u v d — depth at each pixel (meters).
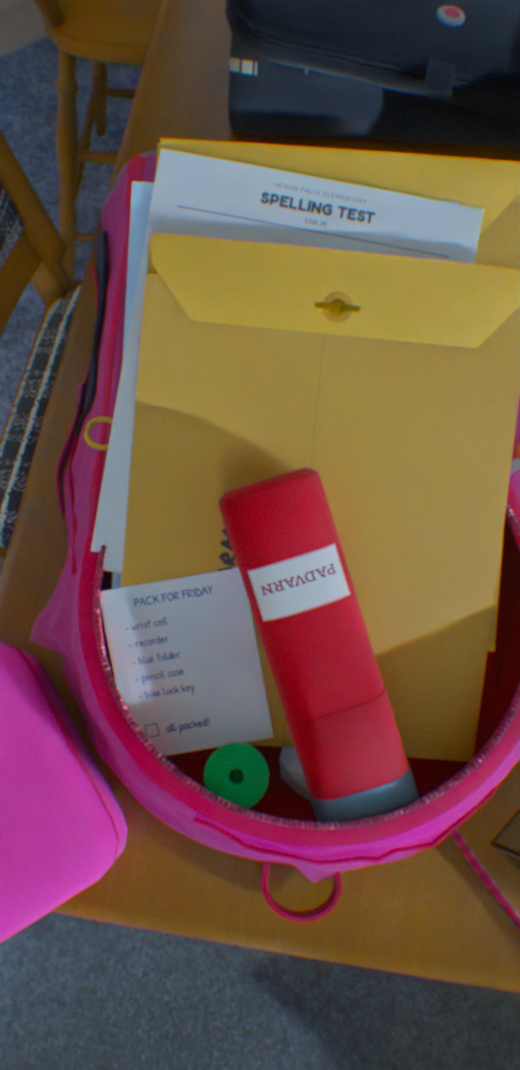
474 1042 1.090
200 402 0.423
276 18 0.540
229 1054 1.076
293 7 0.539
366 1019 1.095
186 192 0.425
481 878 0.469
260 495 0.386
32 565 0.527
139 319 0.429
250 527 0.389
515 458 0.456
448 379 0.423
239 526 0.391
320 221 0.428
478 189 0.432
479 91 0.573
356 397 0.424
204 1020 1.088
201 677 0.439
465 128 0.619
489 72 0.561
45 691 0.446
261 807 0.471
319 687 0.396
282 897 0.467
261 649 0.438
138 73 1.619
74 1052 1.070
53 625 0.467
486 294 0.418
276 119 0.612
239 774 0.446
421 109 0.609
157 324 0.418
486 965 0.459
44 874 0.399
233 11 0.553
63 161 1.167
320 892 0.469
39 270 0.895
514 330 0.421
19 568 0.526
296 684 0.398
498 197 0.432
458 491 0.430
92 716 0.433
